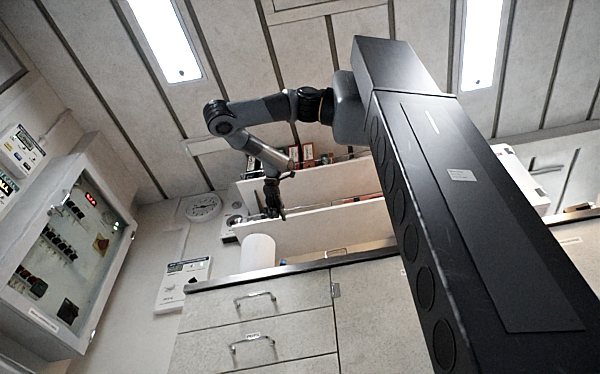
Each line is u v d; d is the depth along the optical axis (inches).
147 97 76.98
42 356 60.03
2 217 58.14
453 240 20.54
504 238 21.20
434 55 78.40
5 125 61.70
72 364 65.29
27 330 54.89
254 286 46.00
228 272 75.53
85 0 64.30
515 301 17.90
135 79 74.25
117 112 78.35
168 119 80.78
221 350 40.39
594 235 44.44
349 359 37.71
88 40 68.53
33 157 63.82
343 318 41.13
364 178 79.73
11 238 54.31
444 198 23.20
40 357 60.13
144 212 93.49
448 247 20.07
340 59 76.55
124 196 84.64
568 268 20.31
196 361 39.86
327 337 39.77
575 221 46.51
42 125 69.45
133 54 71.08
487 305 17.57
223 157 88.94
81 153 70.08
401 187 25.02
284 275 46.71
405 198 24.16
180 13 67.35
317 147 90.27
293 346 39.57
